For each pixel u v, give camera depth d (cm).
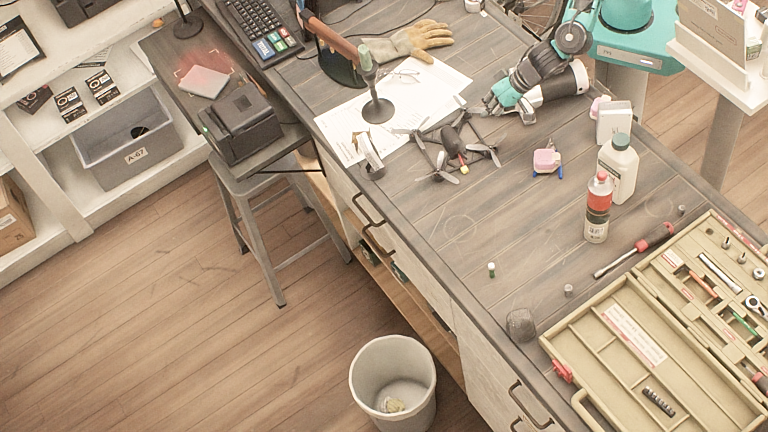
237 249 315.3
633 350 174.6
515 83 191.0
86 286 315.9
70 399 289.4
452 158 212.4
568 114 215.8
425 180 210.4
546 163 202.9
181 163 335.6
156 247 321.4
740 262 181.3
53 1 264.0
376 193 210.2
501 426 236.8
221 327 297.3
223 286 306.9
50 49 272.0
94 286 315.3
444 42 234.2
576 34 179.4
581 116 214.9
